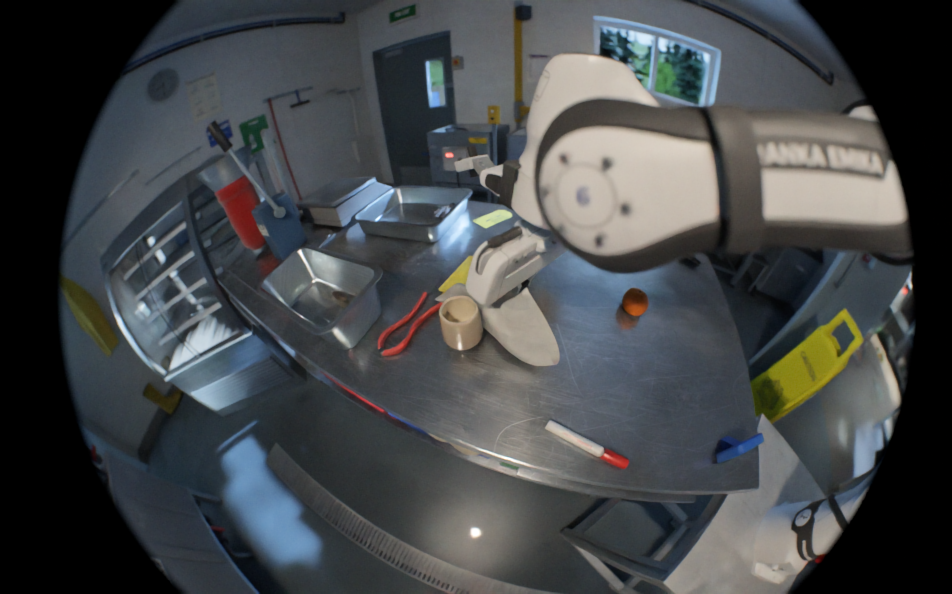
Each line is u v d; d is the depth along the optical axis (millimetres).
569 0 1062
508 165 225
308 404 1165
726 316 436
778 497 154
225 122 990
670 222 86
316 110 1824
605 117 83
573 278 543
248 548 433
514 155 1820
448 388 373
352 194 732
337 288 539
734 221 62
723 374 337
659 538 602
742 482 186
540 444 306
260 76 1050
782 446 230
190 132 723
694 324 431
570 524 754
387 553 692
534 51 1562
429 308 493
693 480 223
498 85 1925
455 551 689
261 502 677
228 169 437
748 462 205
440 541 721
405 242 667
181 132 643
